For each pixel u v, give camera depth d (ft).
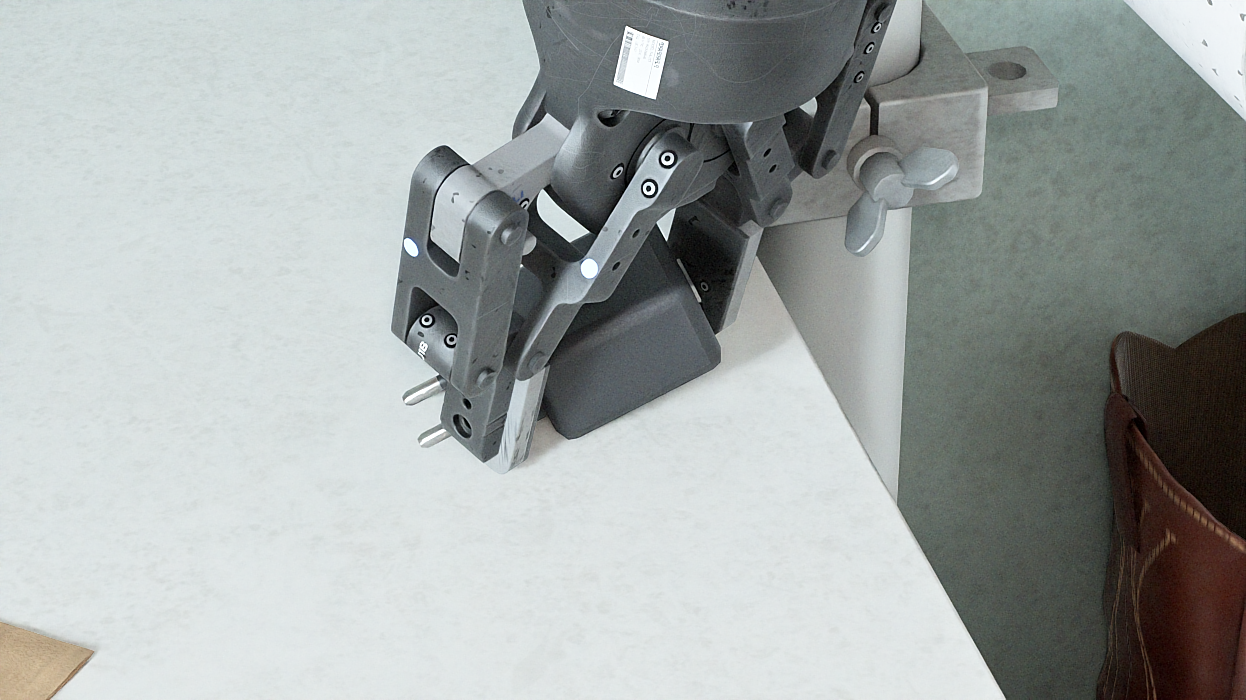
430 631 2.293
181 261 2.734
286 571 2.355
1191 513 4.030
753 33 2.110
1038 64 2.861
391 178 2.853
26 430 2.516
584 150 2.202
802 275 2.845
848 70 2.435
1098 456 4.422
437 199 2.179
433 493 2.438
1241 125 4.176
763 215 2.489
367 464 2.472
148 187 2.843
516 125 2.227
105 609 2.318
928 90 2.724
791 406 2.536
